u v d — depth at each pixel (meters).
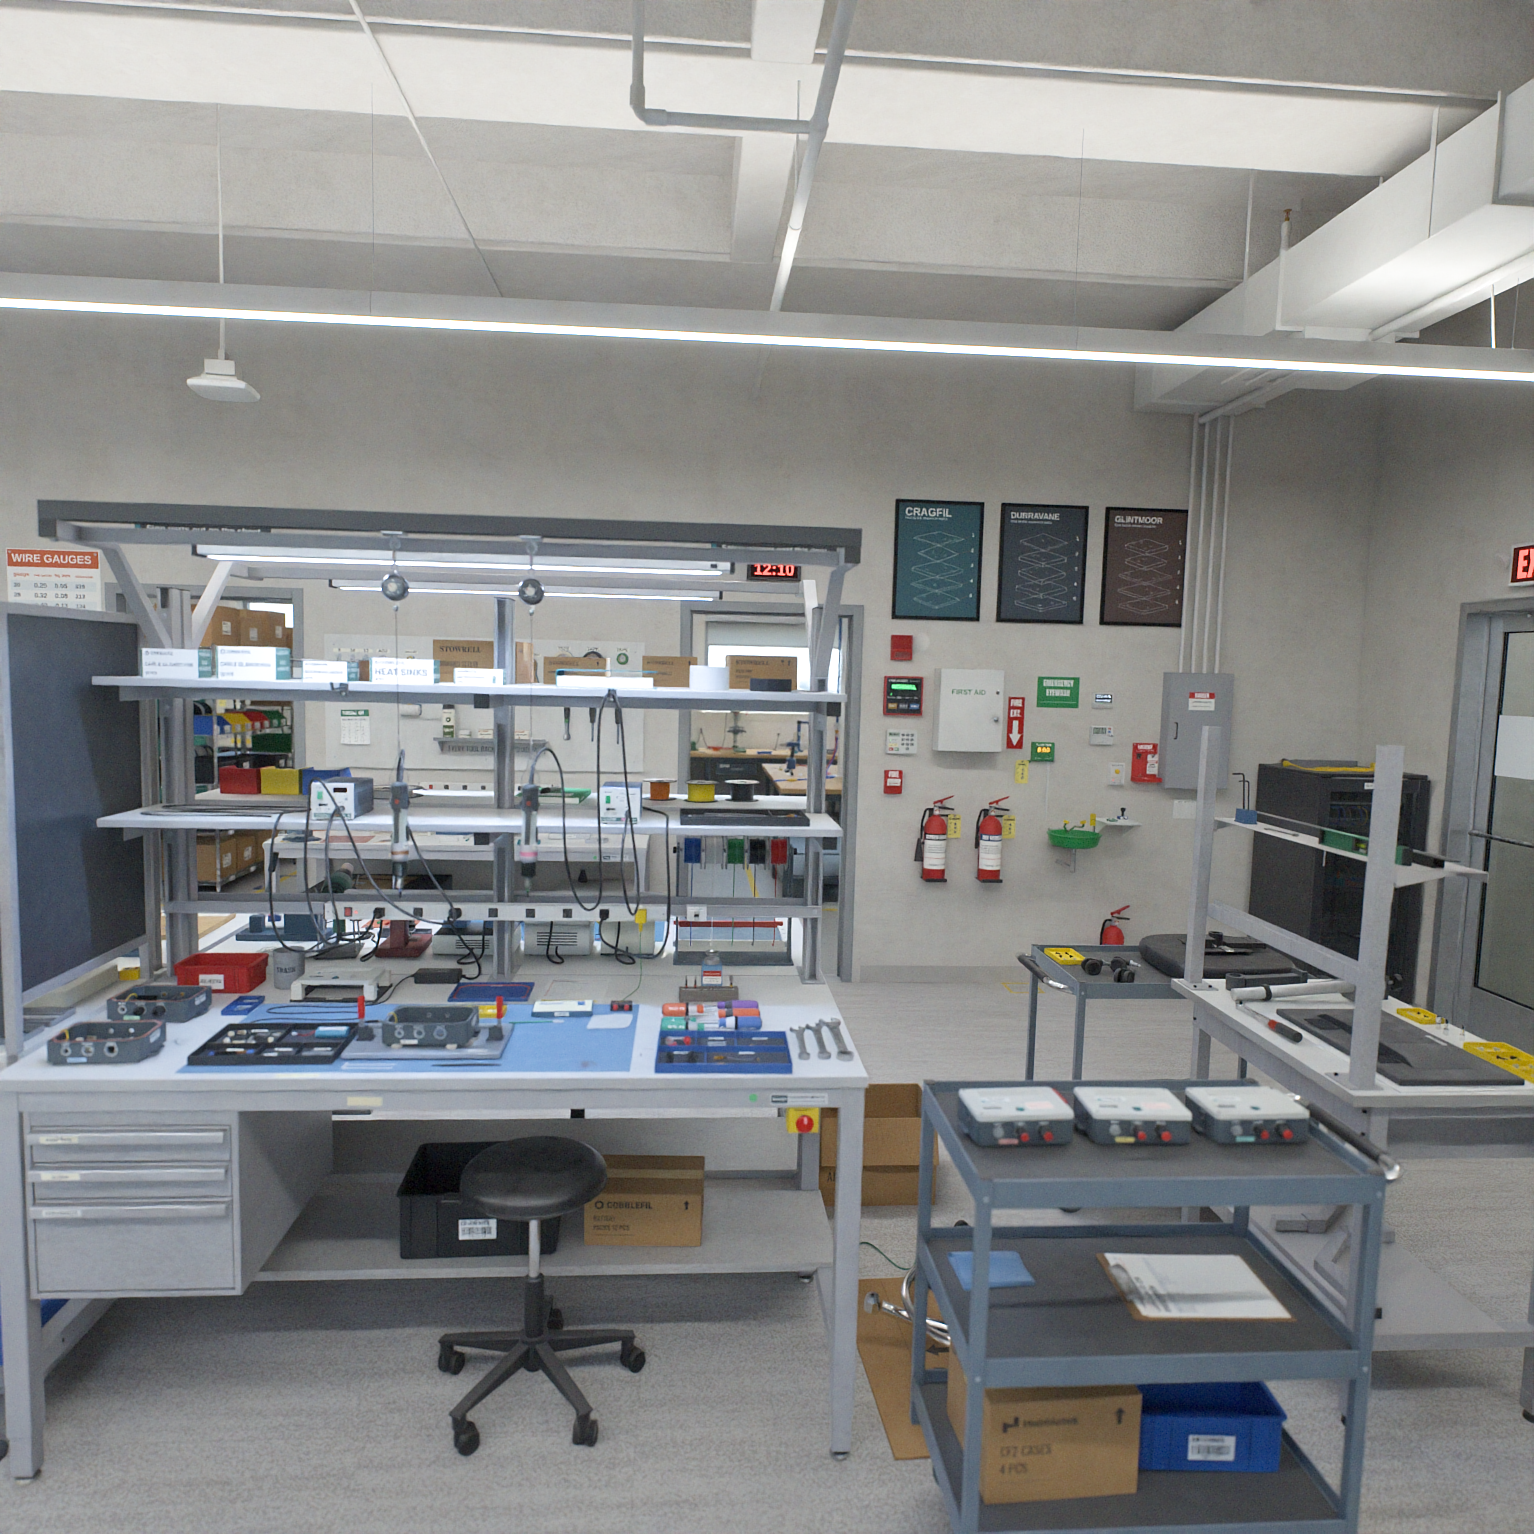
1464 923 5.432
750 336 3.649
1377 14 3.427
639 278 5.209
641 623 5.810
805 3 3.046
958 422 5.835
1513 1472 2.390
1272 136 3.713
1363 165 3.903
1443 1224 3.491
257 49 3.338
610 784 2.719
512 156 4.761
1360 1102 2.408
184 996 2.627
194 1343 2.726
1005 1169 1.911
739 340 3.696
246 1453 2.352
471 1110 4.196
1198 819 3.227
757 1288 3.031
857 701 5.930
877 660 5.924
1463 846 5.404
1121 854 6.133
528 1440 2.413
